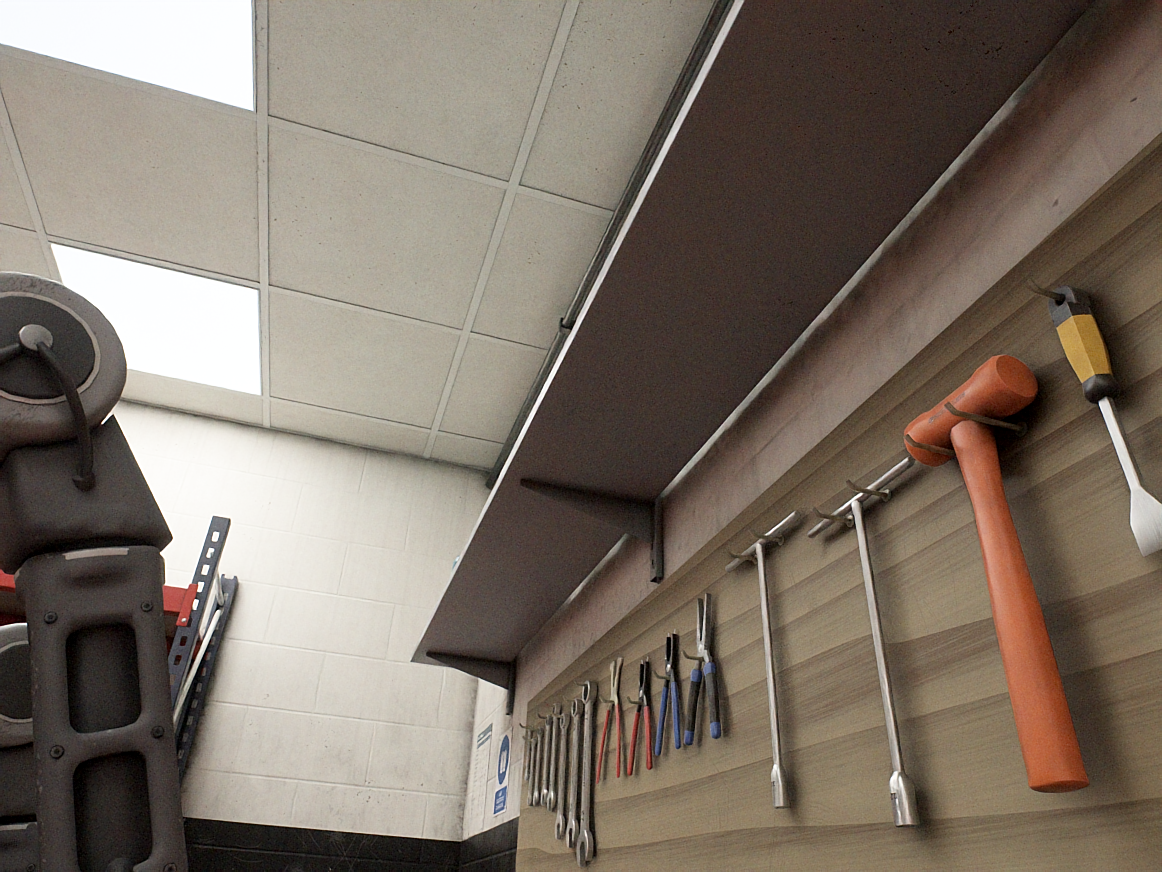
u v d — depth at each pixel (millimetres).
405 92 1759
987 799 576
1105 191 582
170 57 1697
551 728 1702
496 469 3011
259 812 2337
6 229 2152
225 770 2365
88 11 1613
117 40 1666
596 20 1602
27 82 1766
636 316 973
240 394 2786
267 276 2272
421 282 2274
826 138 748
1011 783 559
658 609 1260
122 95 1788
